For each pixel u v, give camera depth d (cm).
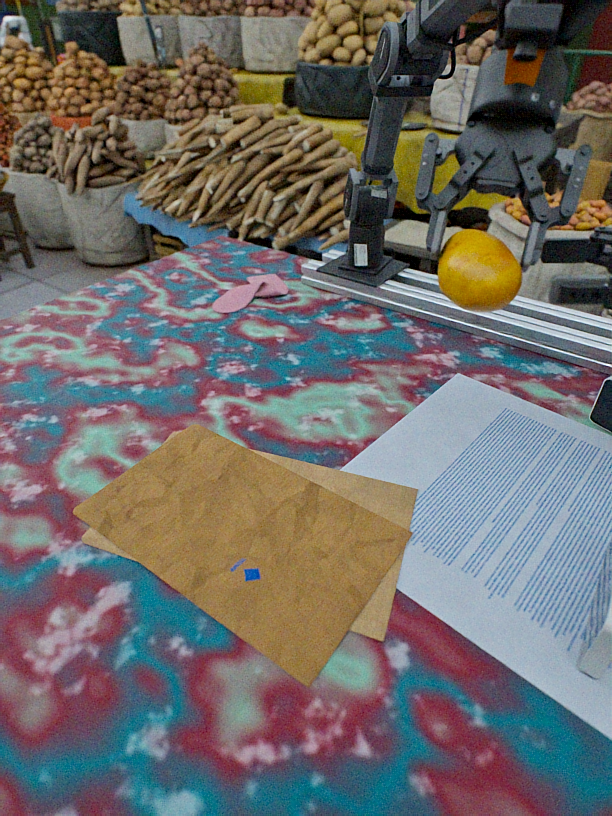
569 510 56.3
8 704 39.7
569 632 44.8
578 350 79.6
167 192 233.1
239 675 41.7
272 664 42.5
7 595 47.5
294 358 82.1
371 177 87.6
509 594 47.8
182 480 59.5
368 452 63.9
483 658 42.9
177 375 77.9
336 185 202.0
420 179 44.9
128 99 302.0
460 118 202.1
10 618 45.6
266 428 67.7
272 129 214.1
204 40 317.0
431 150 44.6
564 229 166.2
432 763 36.7
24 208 309.5
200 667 42.2
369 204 92.1
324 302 99.0
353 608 46.4
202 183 217.9
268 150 205.8
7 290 275.1
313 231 207.4
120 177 275.1
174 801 34.8
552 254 46.4
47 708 39.5
